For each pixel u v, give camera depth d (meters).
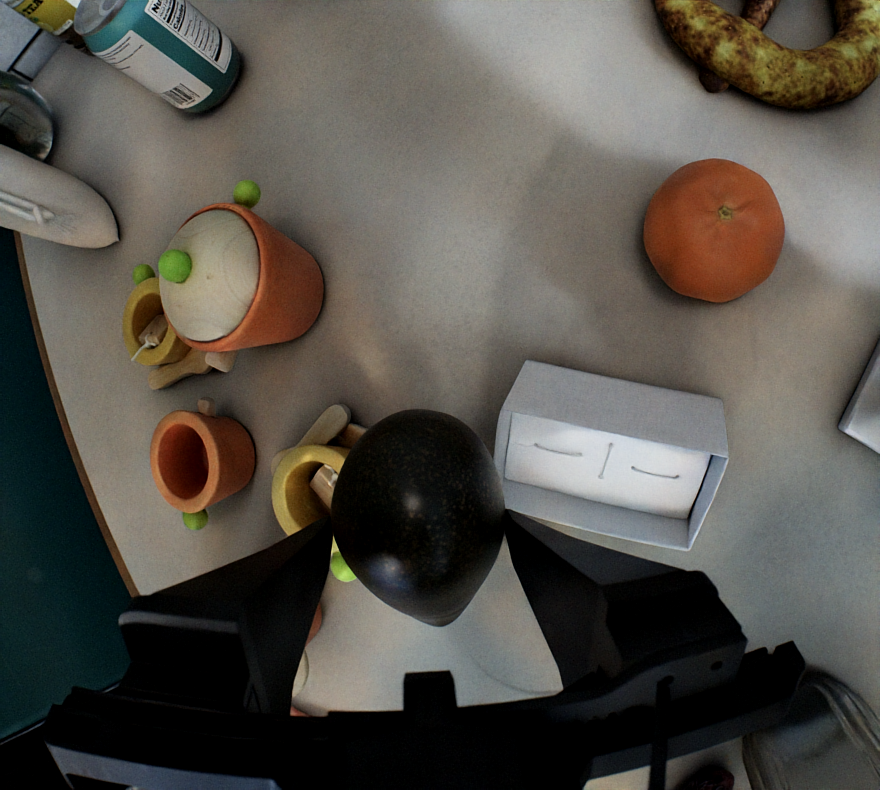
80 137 0.400
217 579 0.097
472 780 0.054
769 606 0.182
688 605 0.094
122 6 0.251
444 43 0.315
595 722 0.081
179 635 0.080
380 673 0.215
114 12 0.248
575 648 0.106
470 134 0.291
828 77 0.223
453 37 0.314
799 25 0.258
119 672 0.242
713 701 0.085
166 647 0.080
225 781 0.062
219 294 0.212
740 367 0.220
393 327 0.270
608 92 0.277
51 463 0.326
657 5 0.270
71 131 0.408
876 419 0.186
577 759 0.071
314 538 0.135
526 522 0.150
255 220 0.232
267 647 0.094
